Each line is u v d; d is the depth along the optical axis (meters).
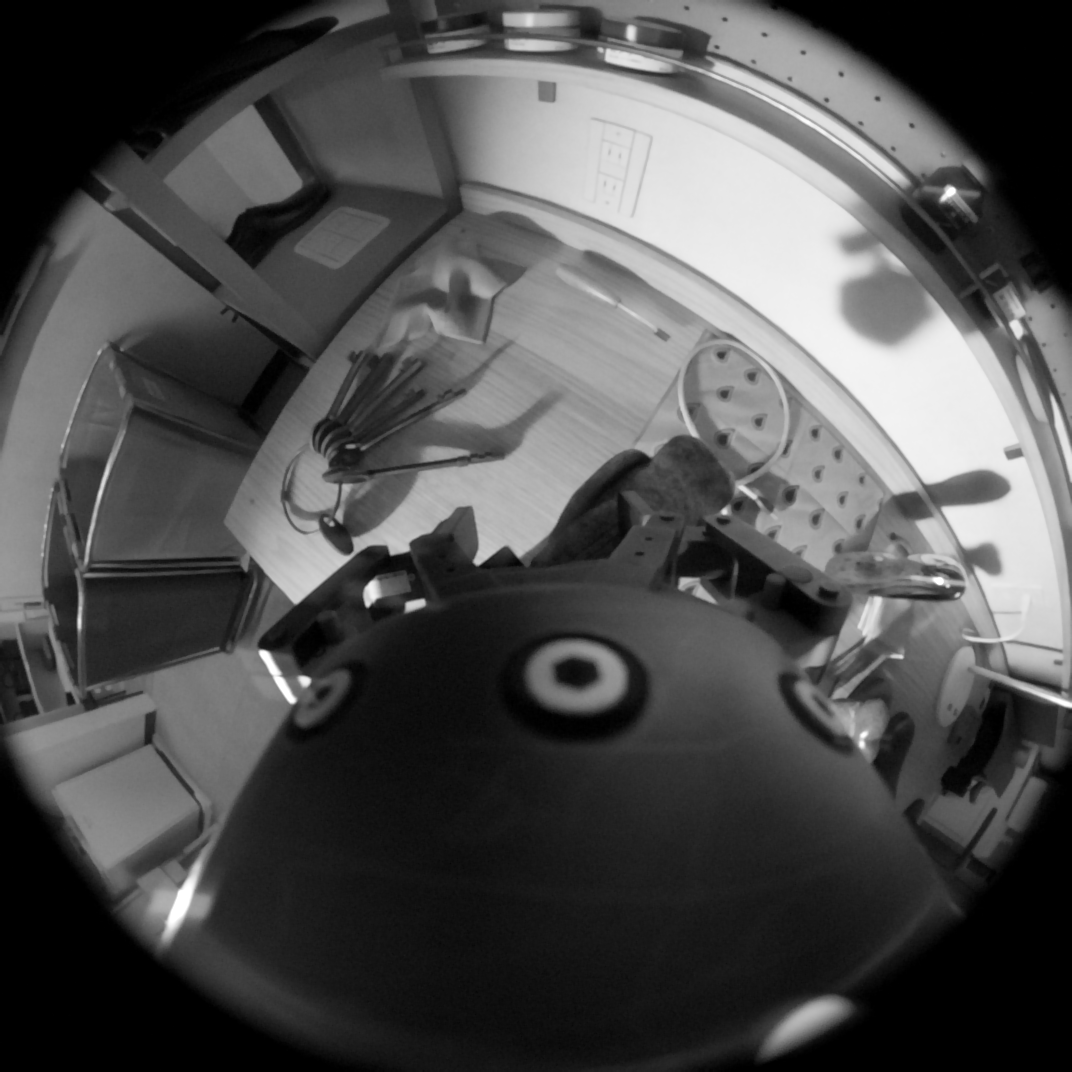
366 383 0.362
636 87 0.099
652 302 0.380
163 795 0.877
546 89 0.168
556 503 0.368
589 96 0.168
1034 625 0.182
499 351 0.379
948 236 0.061
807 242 0.206
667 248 0.334
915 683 0.339
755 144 0.102
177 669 1.189
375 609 0.109
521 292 0.384
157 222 0.093
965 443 0.211
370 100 0.210
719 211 0.241
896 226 0.084
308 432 0.379
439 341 0.382
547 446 0.372
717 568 0.103
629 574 0.063
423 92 0.181
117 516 0.426
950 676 0.317
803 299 0.272
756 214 0.217
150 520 0.536
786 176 0.155
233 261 0.197
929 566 0.189
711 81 0.094
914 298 0.158
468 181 0.362
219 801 1.137
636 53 0.071
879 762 0.300
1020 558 0.188
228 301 0.402
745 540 0.087
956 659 0.321
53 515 0.392
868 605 0.347
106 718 0.763
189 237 0.134
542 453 0.371
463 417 0.375
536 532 0.367
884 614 0.330
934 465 0.280
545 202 0.355
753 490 0.362
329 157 0.353
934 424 0.241
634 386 0.374
